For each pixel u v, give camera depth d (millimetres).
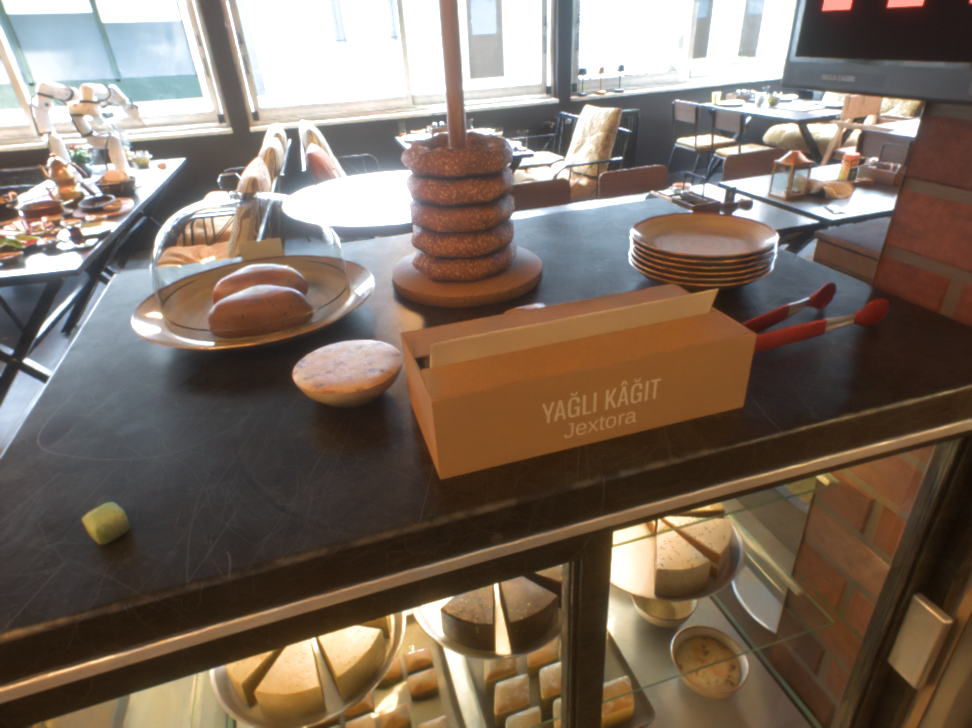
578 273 808
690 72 5866
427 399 443
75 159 3942
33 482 484
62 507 456
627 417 488
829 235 897
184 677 427
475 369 461
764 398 532
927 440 552
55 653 377
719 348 484
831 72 695
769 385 549
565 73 5453
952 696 762
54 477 488
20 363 2649
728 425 501
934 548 686
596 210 1058
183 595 386
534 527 454
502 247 760
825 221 2574
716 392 505
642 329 505
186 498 457
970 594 709
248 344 610
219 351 627
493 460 467
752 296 716
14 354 2626
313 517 432
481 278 748
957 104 580
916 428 539
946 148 635
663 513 524
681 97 5885
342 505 441
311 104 5019
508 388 440
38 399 594
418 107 5265
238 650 425
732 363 495
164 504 453
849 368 568
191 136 4788
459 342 458
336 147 5162
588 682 574
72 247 2713
